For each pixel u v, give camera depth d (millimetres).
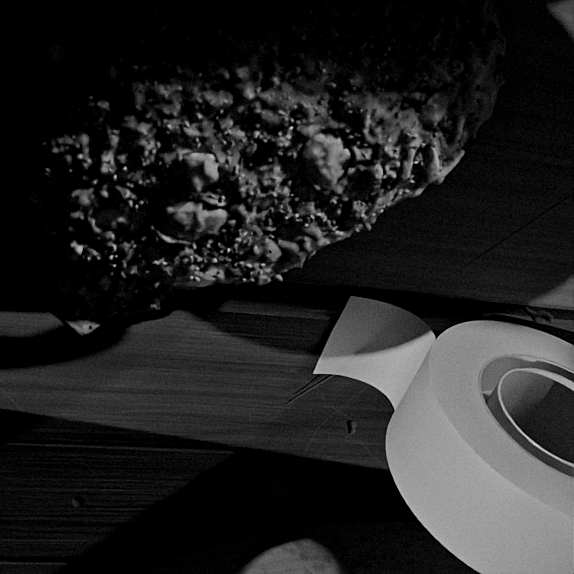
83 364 204
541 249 218
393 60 170
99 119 163
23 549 229
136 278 181
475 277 218
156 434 220
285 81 166
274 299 210
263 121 168
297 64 165
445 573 245
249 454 230
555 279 224
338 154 175
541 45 189
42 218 171
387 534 249
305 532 244
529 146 201
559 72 193
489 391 221
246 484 236
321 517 249
